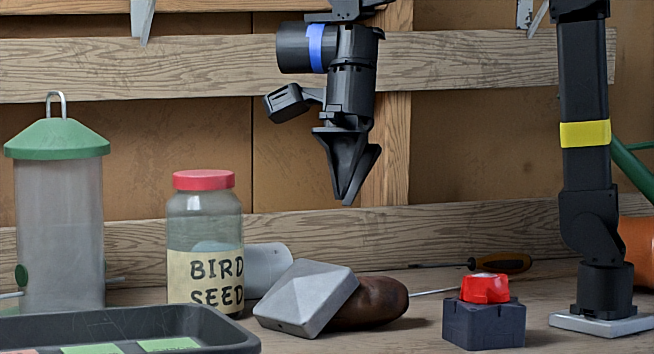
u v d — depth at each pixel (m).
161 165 1.868
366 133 1.500
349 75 1.522
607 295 1.478
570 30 1.436
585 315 1.505
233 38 1.744
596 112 1.444
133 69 1.717
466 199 2.005
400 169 1.871
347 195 1.556
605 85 1.441
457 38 1.828
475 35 1.834
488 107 1.983
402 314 1.597
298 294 1.490
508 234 1.909
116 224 1.752
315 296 1.483
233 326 1.375
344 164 1.517
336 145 1.519
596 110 1.444
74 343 1.451
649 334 1.479
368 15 1.540
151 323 1.474
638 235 1.658
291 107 1.558
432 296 1.696
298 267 1.534
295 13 1.874
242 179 1.904
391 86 1.817
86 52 1.697
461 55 1.835
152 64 1.722
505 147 2.005
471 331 1.412
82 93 1.706
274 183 1.919
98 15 1.801
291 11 1.871
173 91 1.737
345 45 1.528
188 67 1.736
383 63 1.807
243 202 1.912
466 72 1.842
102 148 1.507
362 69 1.523
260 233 1.808
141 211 1.875
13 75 1.678
